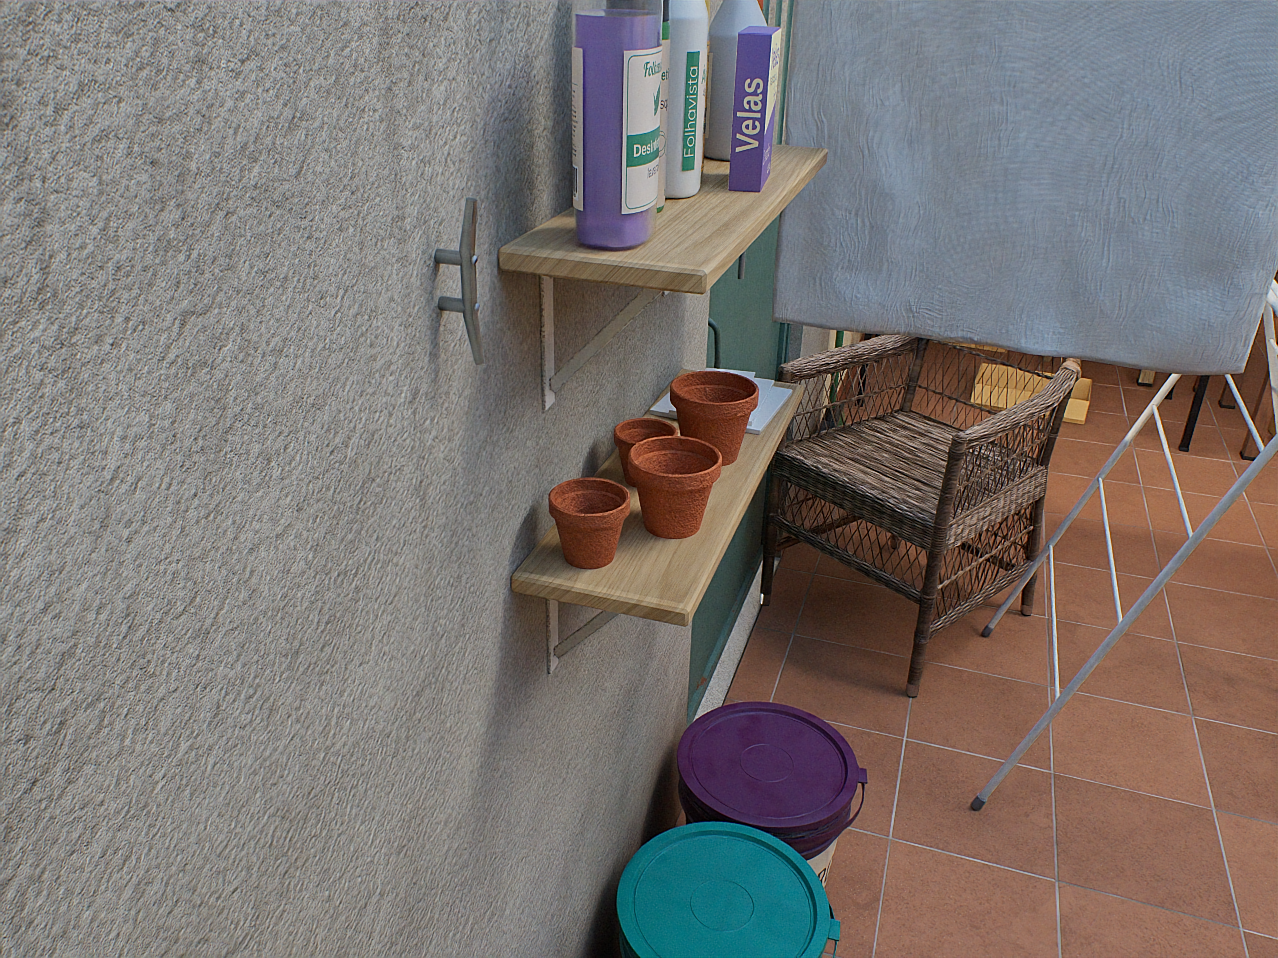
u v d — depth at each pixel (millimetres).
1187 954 1833
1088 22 1242
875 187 1387
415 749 884
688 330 1539
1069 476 3463
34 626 483
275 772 689
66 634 501
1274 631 2704
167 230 521
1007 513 2419
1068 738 2314
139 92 491
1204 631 2694
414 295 760
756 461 1260
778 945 1479
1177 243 1310
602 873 1570
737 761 1804
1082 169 1308
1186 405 4026
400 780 867
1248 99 1223
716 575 2323
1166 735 2334
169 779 589
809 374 2512
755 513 2704
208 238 549
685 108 1015
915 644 2359
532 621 1105
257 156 575
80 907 541
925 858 2000
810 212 1434
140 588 543
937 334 1450
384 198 702
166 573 559
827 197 1417
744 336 2190
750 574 2735
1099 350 1398
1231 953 1839
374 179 687
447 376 829
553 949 1384
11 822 490
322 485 685
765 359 2476
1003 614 2735
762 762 1803
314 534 686
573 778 1344
